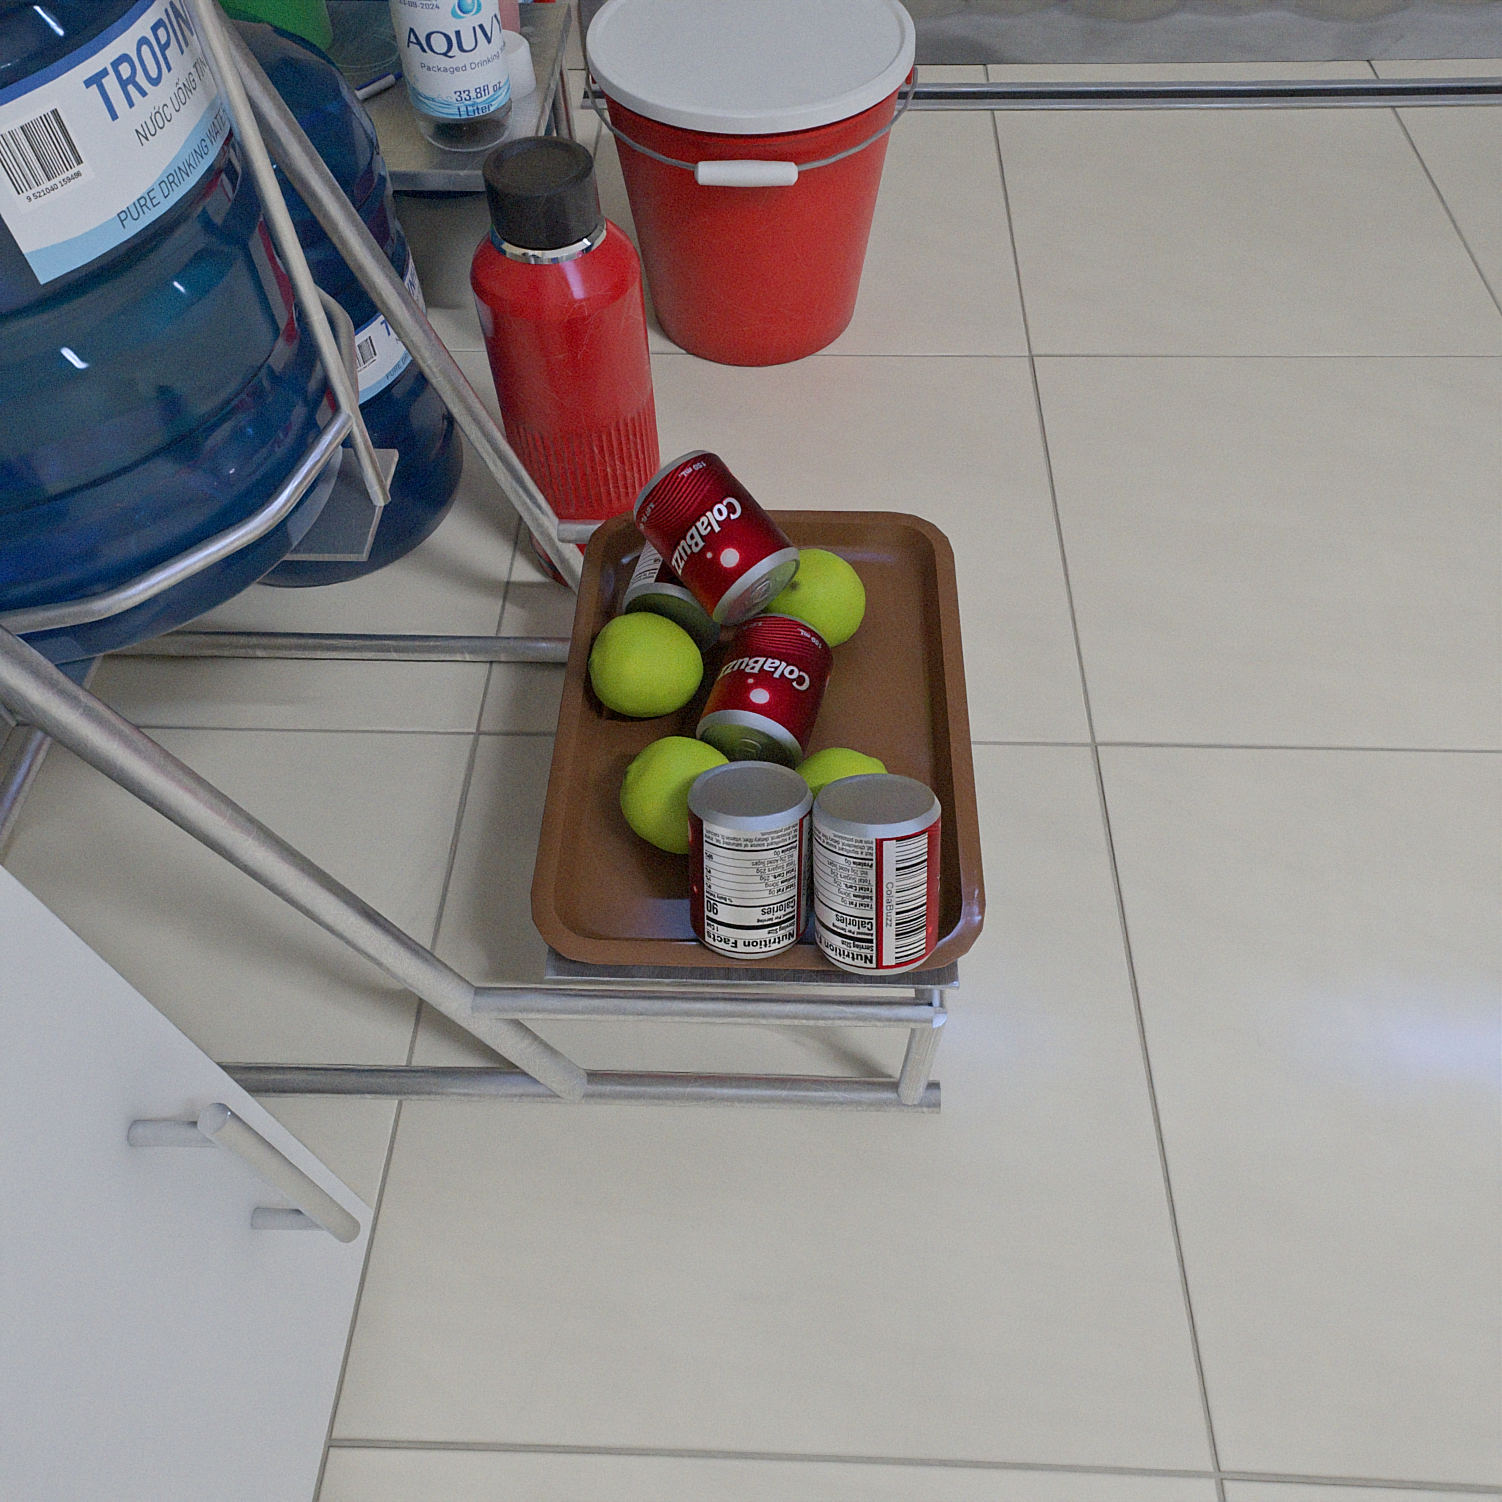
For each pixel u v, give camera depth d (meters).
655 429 0.976
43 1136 0.396
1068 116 1.519
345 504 0.612
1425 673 0.991
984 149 1.477
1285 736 0.956
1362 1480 0.666
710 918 0.629
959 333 1.266
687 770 0.661
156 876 0.895
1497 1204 0.747
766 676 0.697
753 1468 0.670
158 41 0.421
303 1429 0.619
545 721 0.974
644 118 1.030
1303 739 0.954
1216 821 0.911
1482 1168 0.760
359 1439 0.681
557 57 1.150
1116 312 1.282
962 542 1.087
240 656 1.009
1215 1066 0.799
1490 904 0.867
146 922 0.873
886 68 1.032
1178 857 0.893
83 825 0.922
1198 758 0.945
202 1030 0.824
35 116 0.386
